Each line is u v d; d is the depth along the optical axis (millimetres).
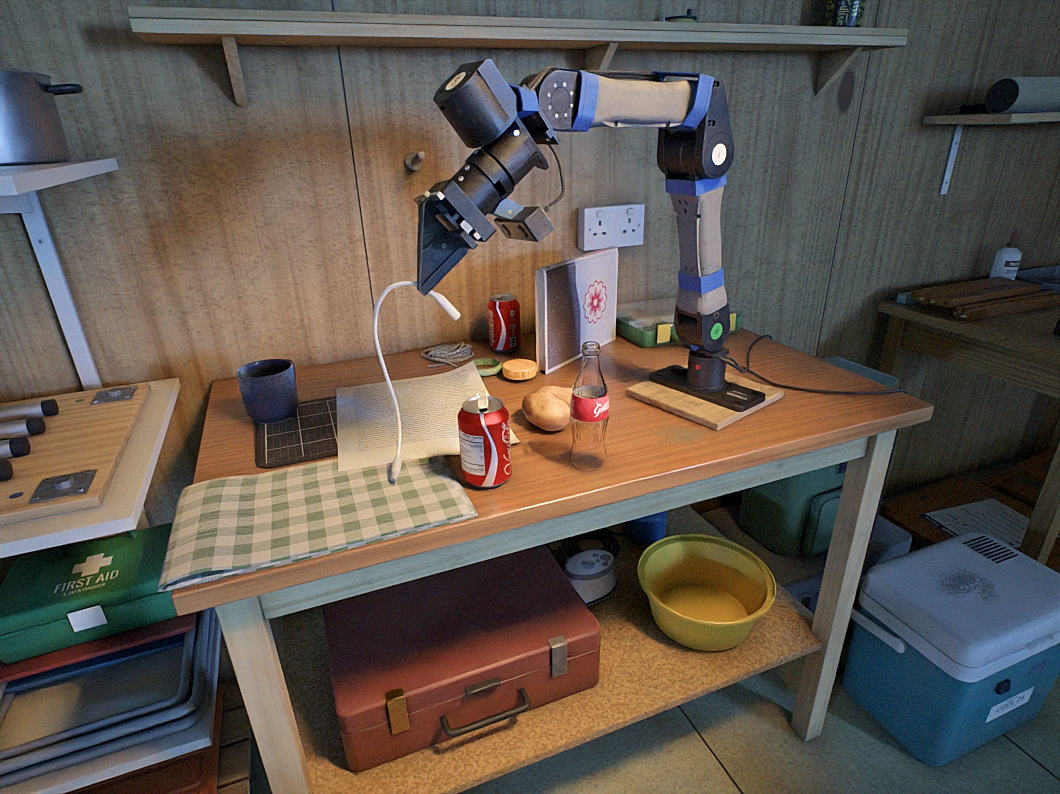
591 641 1079
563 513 778
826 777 1248
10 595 964
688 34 1136
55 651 968
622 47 1191
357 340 1251
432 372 1177
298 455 885
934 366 1977
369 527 715
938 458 2182
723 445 882
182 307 1110
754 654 1191
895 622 1257
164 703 886
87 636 977
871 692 1357
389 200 1172
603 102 705
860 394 1029
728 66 1325
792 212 1535
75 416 954
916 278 1791
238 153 1053
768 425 935
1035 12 1581
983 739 1288
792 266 1601
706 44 1185
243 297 1141
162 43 953
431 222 685
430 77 1118
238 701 1387
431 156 1170
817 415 961
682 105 771
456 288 1287
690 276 919
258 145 1059
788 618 1274
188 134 1016
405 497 771
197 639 1001
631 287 1444
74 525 711
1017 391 2207
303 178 1104
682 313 960
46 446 863
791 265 1599
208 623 1036
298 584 676
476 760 1008
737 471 935
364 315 1237
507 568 1235
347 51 1055
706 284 909
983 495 1992
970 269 1864
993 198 1784
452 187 639
